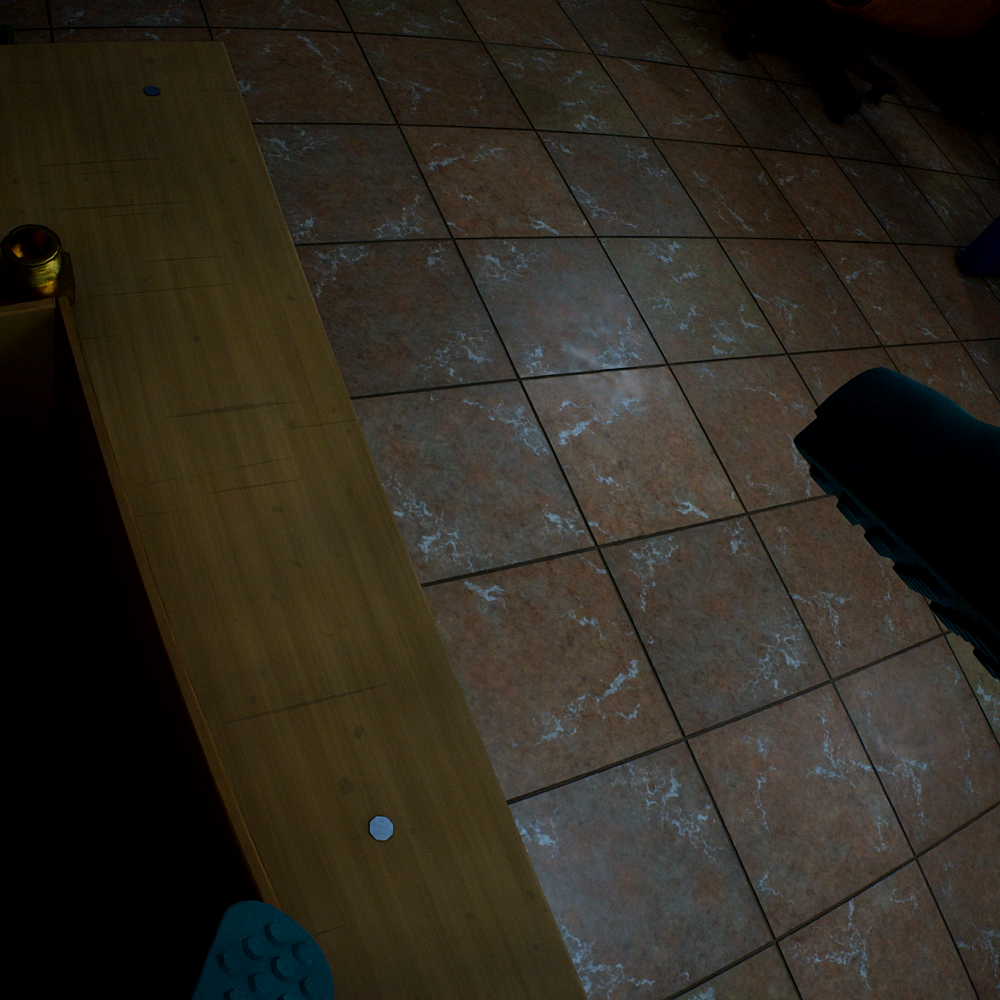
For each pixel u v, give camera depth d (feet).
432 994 1.091
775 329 6.651
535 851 4.111
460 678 4.401
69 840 1.010
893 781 5.052
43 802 1.018
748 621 5.219
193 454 1.334
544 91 7.113
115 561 0.869
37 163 1.483
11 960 0.918
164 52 1.737
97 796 1.047
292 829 1.132
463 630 4.531
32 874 0.974
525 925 1.178
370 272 5.449
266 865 1.097
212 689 1.181
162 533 1.258
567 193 6.529
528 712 4.444
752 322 6.585
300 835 1.132
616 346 5.913
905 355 7.180
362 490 1.413
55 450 1.081
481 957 1.136
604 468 5.371
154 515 1.266
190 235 1.529
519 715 4.419
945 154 9.653
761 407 6.158
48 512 1.193
